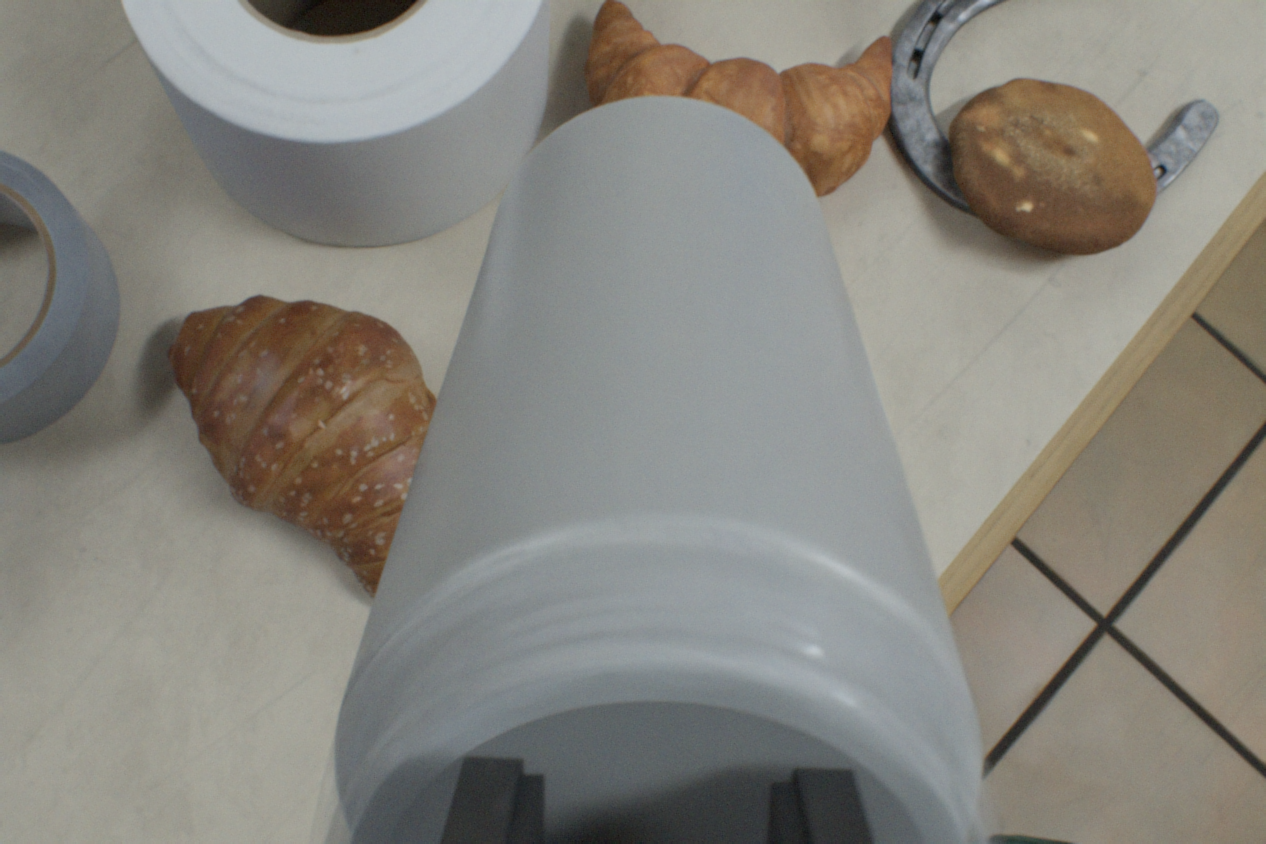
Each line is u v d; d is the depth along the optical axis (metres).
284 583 0.540
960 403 0.577
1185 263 0.599
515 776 0.120
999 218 0.569
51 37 0.586
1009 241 0.595
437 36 0.482
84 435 0.547
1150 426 1.376
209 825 0.517
